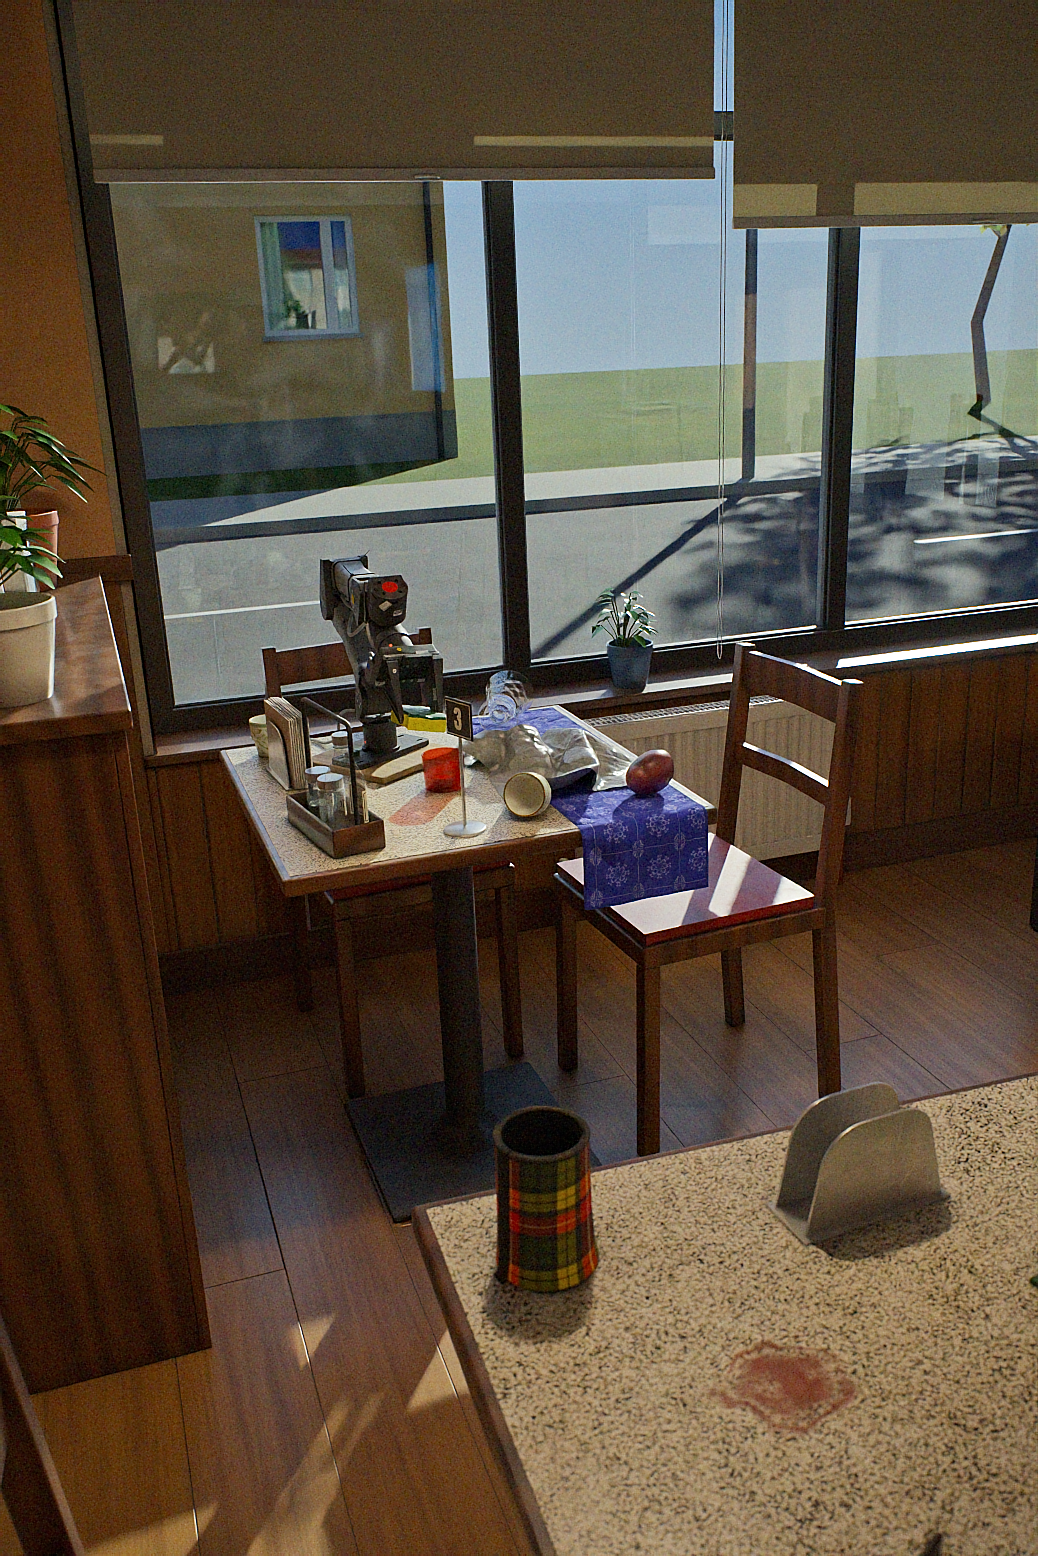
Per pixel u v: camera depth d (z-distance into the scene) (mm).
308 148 2689
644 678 3361
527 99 2798
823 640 3653
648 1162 1206
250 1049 2893
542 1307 1031
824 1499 852
